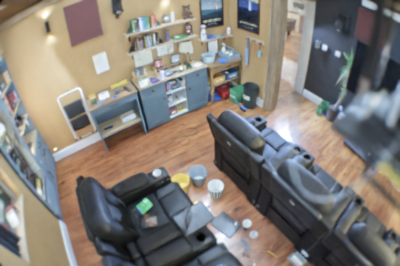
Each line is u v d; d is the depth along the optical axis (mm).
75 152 3289
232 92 3976
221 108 3977
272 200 2005
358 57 2419
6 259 723
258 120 2893
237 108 3956
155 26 2820
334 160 2870
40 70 2267
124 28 2726
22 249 1055
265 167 1748
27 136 2474
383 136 374
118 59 2958
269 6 2718
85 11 2199
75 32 2288
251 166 1995
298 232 1899
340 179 2596
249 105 3863
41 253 1273
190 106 3780
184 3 2994
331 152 2997
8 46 1727
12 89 2041
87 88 2903
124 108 3450
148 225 1901
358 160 2805
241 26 3436
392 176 351
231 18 3556
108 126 3254
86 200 1417
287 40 7181
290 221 1872
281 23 2748
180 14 3082
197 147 3265
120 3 2325
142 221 1933
